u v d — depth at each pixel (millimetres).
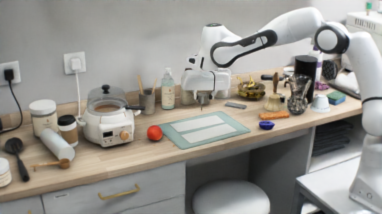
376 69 1356
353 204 1476
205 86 1742
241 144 1547
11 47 1497
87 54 1648
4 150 1427
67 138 1434
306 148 1800
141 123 1647
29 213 1240
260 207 1777
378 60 1361
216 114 1724
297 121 1675
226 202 1792
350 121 2168
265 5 1951
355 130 2145
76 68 1613
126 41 1704
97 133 1447
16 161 1363
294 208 1685
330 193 1545
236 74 2003
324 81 2111
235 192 1858
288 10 2023
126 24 1677
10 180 1244
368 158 1449
